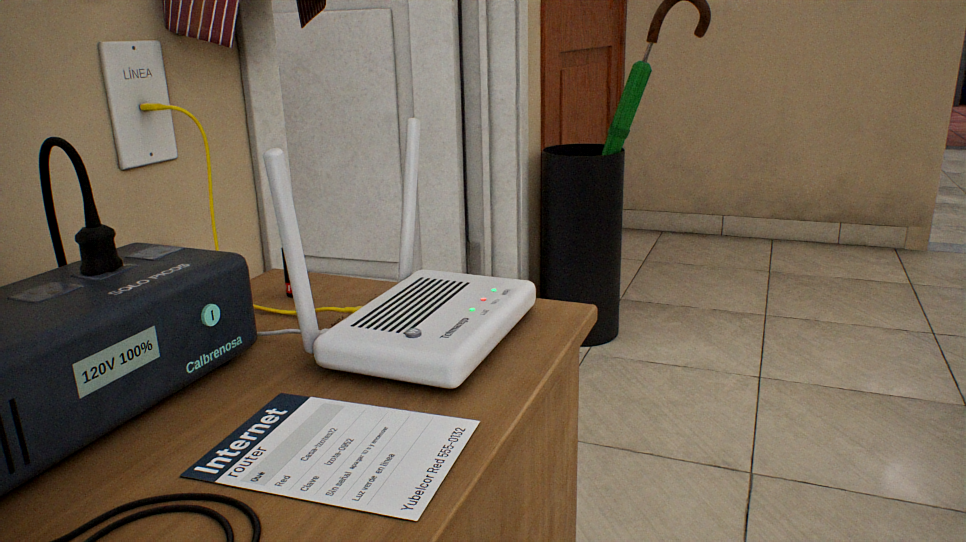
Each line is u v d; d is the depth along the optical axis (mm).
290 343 601
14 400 391
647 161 2794
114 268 517
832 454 1350
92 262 505
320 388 523
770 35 2509
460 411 486
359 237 1865
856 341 1823
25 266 608
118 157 680
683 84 2662
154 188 726
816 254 2516
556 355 565
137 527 379
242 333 559
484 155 1723
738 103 2611
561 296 1809
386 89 1720
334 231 1883
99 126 661
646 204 2844
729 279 2291
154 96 707
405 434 458
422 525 374
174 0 686
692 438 1414
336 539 366
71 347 421
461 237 1780
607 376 1675
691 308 2065
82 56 638
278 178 491
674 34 2623
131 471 428
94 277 501
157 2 708
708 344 1829
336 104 1772
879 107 2450
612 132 1707
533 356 565
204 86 776
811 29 2457
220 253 554
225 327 540
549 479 615
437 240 1793
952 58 2334
